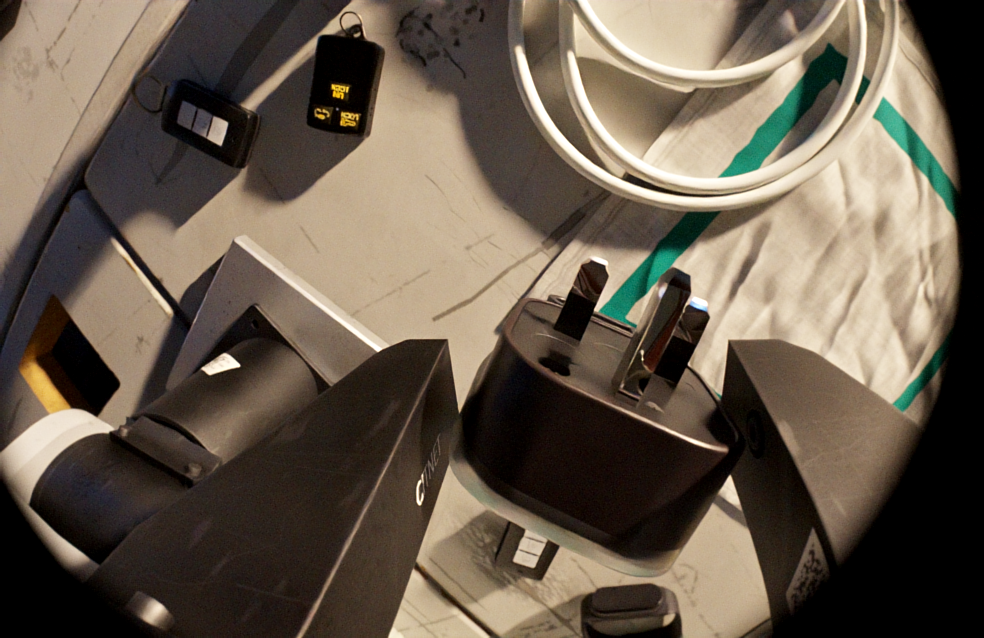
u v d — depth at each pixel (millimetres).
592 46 216
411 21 232
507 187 239
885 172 194
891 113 188
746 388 75
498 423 75
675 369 91
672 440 65
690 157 215
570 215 234
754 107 203
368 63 229
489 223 245
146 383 329
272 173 267
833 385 67
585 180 229
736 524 248
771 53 197
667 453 65
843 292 210
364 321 274
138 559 52
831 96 194
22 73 315
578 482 69
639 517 66
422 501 80
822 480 50
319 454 71
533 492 71
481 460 76
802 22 190
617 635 284
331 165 258
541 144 230
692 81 201
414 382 87
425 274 259
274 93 256
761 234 214
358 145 252
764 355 78
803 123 199
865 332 210
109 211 302
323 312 264
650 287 231
